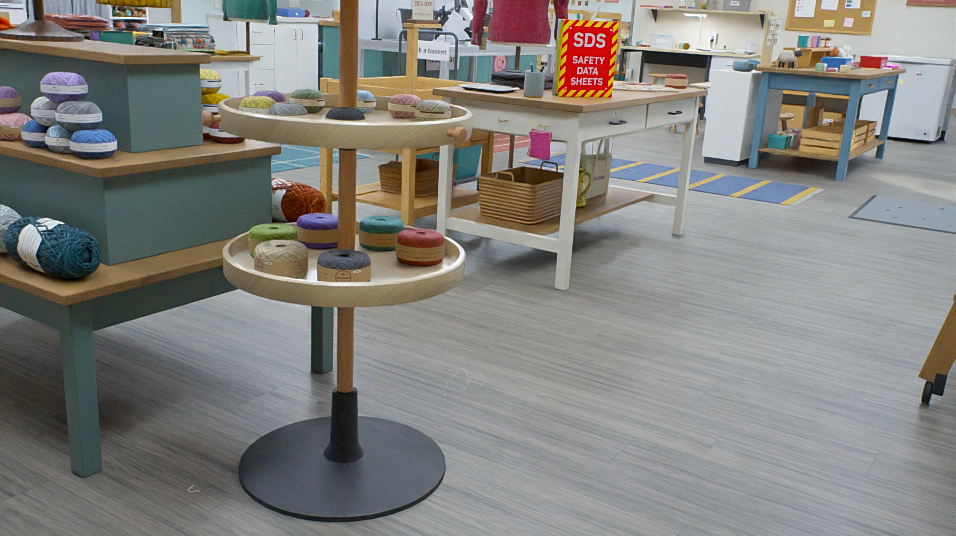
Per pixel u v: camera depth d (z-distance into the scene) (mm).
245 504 1978
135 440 2232
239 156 2328
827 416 2596
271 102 1831
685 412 2567
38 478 2039
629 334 3172
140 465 2116
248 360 2758
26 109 2408
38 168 2167
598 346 3040
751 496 2133
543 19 4749
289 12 8982
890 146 8761
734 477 2217
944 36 9285
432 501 2031
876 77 6657
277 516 1939
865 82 6605
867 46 9704
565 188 3526
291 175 5673
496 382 2698
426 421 2419
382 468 2104
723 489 2157
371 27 7034
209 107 2404
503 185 3863
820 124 7264
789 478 2228
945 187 6589
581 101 3527
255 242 1980
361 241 2137
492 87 3720
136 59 2131
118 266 2093
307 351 2854
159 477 2069
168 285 2159
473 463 2210
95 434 2048
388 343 2959
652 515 2026
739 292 3742
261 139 1703
